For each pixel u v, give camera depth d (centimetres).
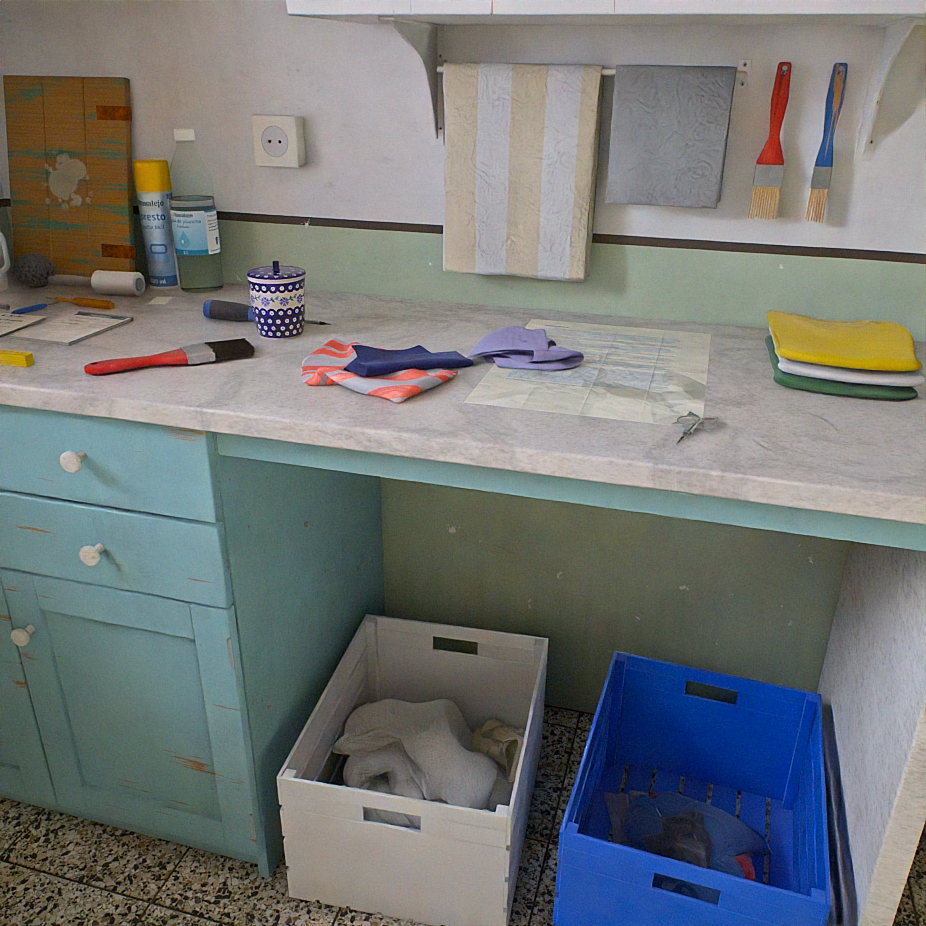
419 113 145.5
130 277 155.3
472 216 142.8
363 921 140.7
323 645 158.0
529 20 122.6
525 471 98.2
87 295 157.8
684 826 146.1
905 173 129.4
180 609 124.7
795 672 168.8
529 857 152.4
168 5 149.6
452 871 133.9
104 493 119.7
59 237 165.8
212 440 112.8
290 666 145.0
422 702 179.2
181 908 142.4
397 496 177.7
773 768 161.6
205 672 128.6
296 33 145.6
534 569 175.8
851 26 123.9
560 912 131.3
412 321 144.5
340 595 163.1
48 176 163.5
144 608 126.7
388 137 148.5
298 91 149.5
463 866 132.9
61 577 128.8
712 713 161.2
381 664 177.3
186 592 123.0
